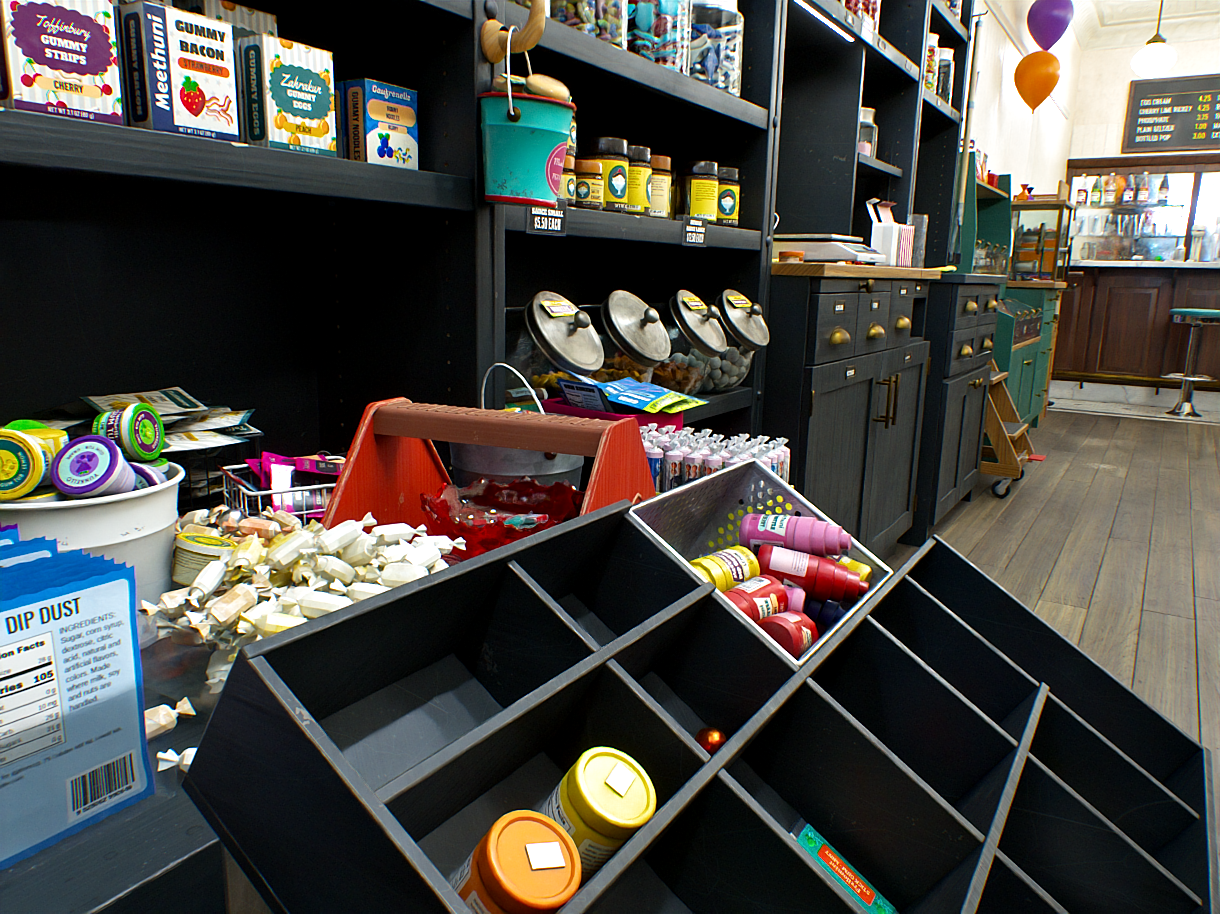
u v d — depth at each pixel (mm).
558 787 402
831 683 643
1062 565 2892
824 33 2280
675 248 1993
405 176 1016
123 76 785
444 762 347
